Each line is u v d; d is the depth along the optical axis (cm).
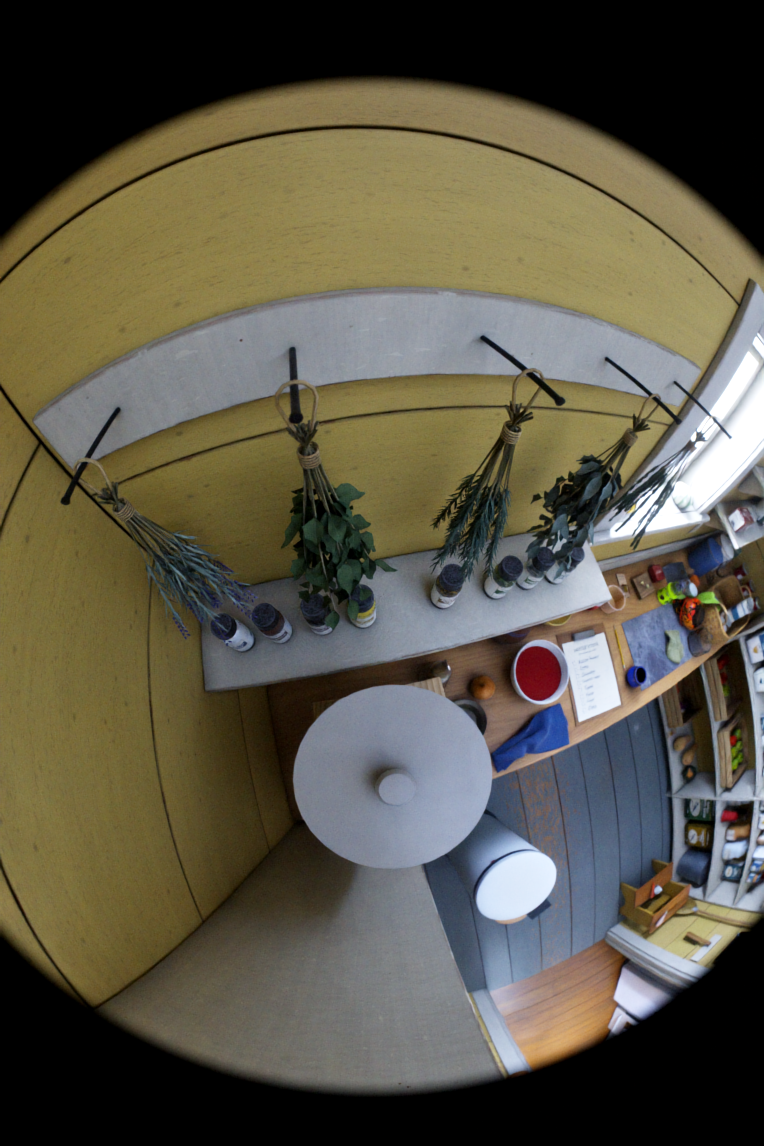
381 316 19.9
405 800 27.3
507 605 59.5
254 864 45.7
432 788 30.4
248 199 8.9
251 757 66.1
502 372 26.5
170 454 29.5
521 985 76.6
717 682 106.6
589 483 31.7
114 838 19.0
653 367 23.6
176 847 28.3
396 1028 6.3
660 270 11.5
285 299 17.6
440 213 12.2
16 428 15.0
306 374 24.0
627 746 154.6
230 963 14.7
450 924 114.9
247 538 48.1
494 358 24.8
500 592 56.3
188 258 12.0
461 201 10.9
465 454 40.9
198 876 28.8
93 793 19.6
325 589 35.8
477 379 29.5
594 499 33.8
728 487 58.1
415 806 29.5
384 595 60.6
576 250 13.4
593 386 30.2
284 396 27.7
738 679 103.3
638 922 70.9
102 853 16.1
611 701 86.6
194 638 55.2
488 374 26.7
